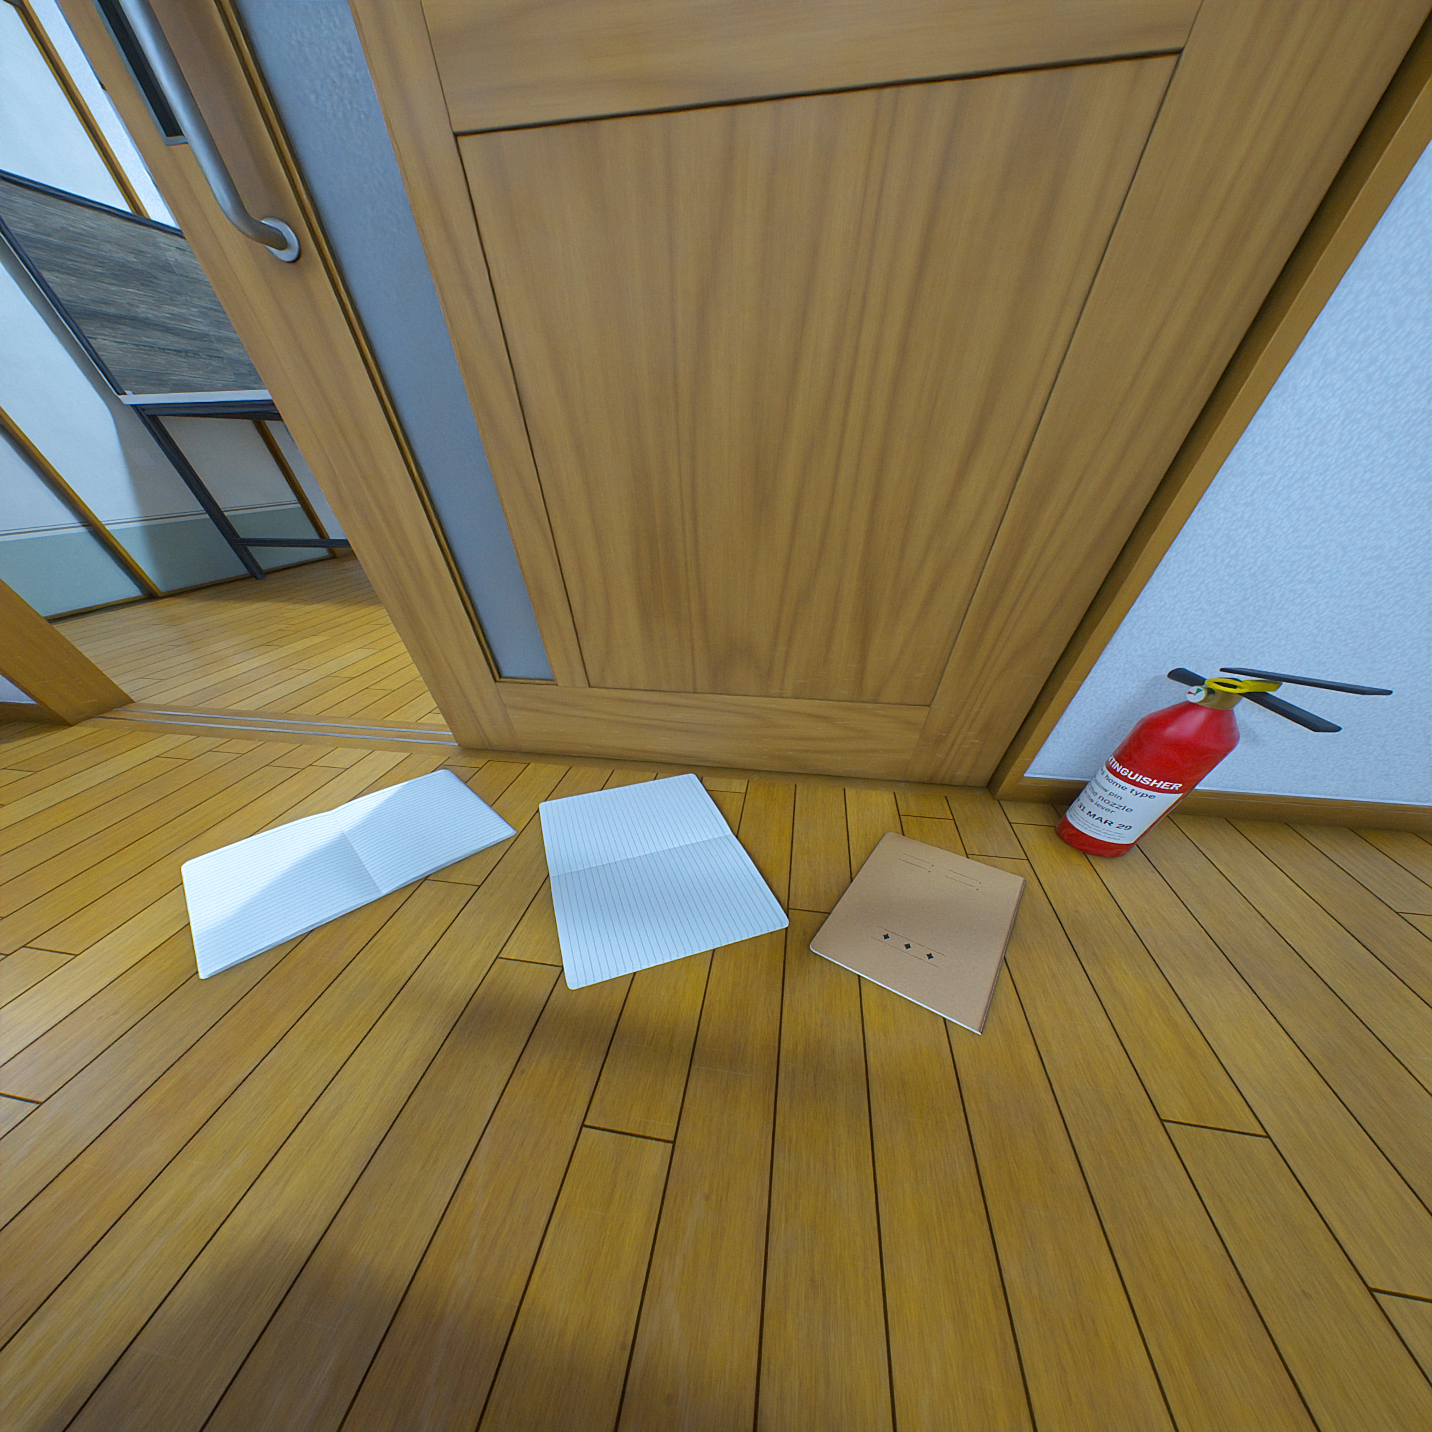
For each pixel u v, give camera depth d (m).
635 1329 0.317
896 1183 0.377
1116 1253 0.343
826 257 0.406
